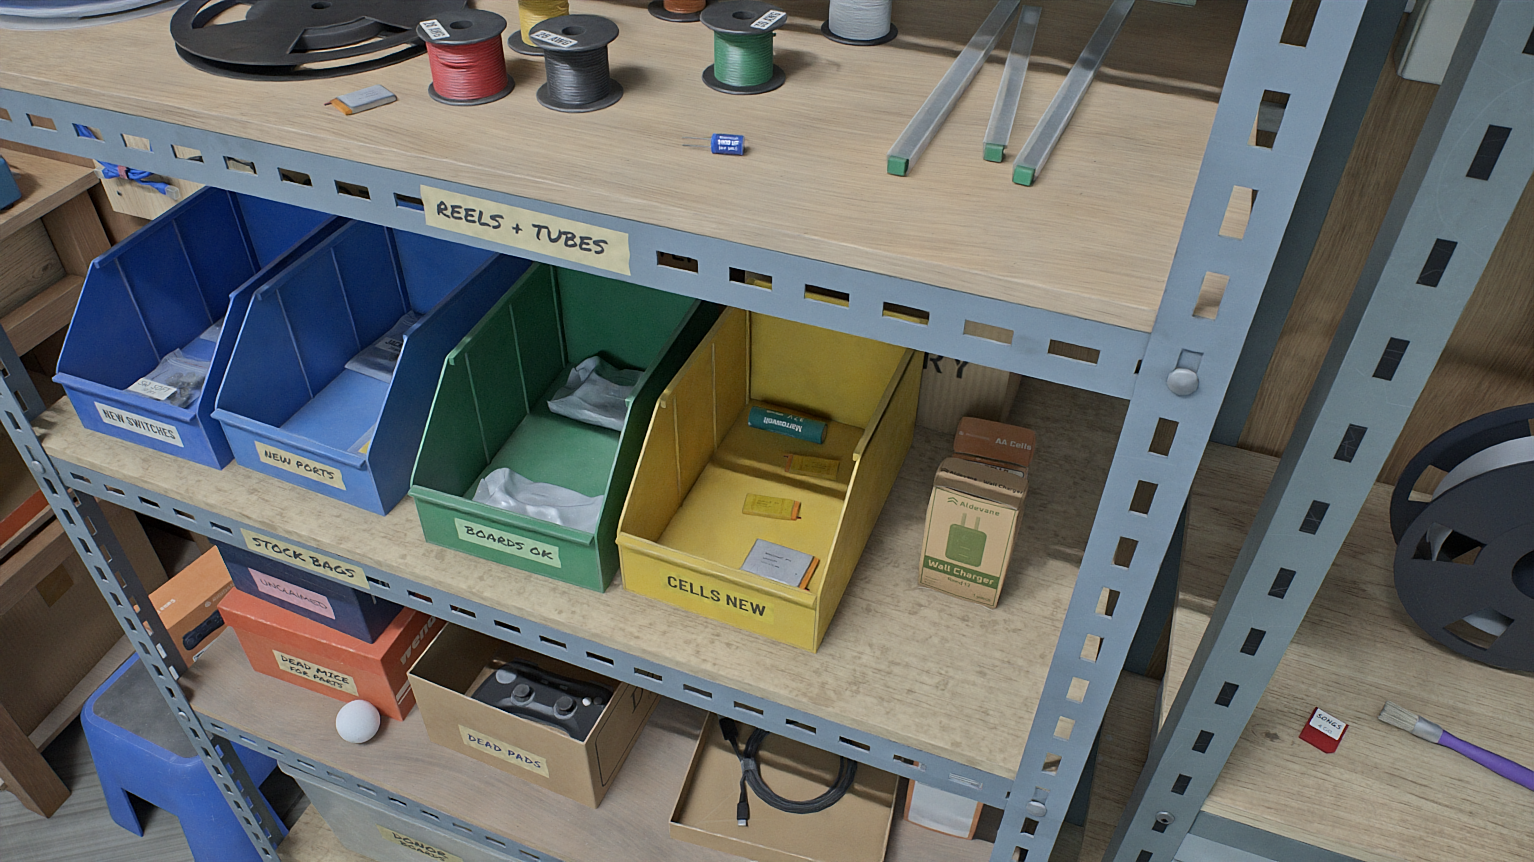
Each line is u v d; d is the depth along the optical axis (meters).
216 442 0.859
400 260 1.001
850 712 0.709
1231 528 0.893
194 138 0.595
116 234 1.409
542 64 0.628
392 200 0.569
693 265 0.952
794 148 0.552
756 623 0.748
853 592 0.786
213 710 1.130
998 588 0.759
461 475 0.842
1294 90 0.374
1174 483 0.496
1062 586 0.792
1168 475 0.494
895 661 0.740
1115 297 0.455
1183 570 0.858
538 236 0.547
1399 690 0.773
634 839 1.030
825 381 0.902
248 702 1.138
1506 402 0.868
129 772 1.412
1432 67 0.701
